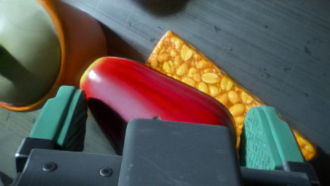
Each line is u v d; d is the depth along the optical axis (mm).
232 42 263
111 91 193
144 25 281
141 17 281
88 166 131
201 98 199
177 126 118
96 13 292
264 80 259
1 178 1172
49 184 123
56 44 226
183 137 114
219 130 119
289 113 257
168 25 275
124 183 97
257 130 180
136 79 196
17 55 220
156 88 195
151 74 201
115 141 198
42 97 237
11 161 336
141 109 189
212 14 264
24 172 126
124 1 284
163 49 264
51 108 167
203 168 104
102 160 135
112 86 193
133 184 97
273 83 258
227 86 253
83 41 247
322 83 248
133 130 115
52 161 132
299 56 250
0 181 1176
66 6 249
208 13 265
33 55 222
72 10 254
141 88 193
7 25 220
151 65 268
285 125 177
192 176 101
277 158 158
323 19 243
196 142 113
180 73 262
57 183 124
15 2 226
